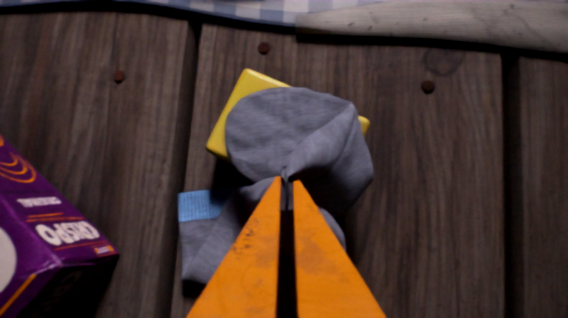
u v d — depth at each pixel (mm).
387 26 264
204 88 279
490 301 237
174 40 287
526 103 253
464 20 260
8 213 212
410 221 250
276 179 184
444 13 263
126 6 296
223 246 252
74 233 240
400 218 251
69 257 215
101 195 274
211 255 249
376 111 263
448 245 245
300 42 277
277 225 141
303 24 270
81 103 287
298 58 275
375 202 254
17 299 203
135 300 260
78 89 289
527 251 240
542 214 242
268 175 231
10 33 303
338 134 199
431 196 251
